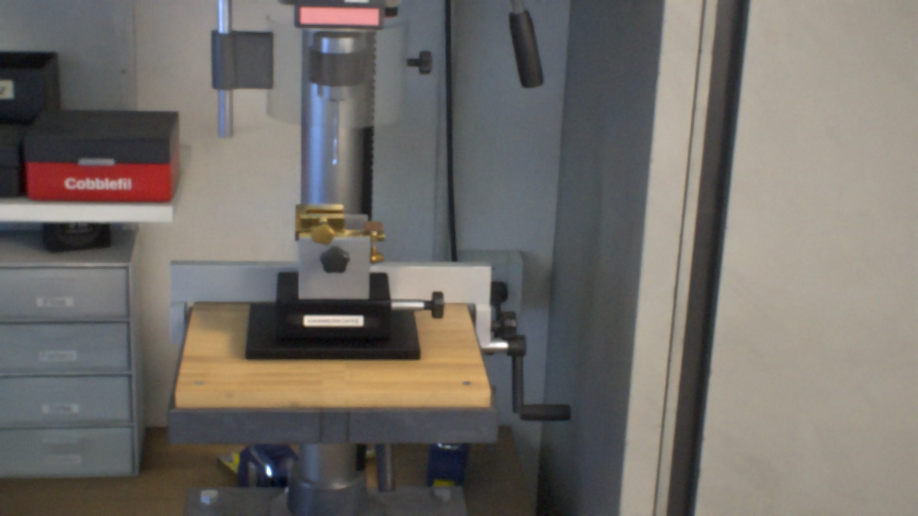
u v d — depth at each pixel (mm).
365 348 1350
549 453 1966
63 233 1772
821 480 1545
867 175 1434
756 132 1411
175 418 1275
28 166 1593
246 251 1918
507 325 1496
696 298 1483
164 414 1986
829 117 1411
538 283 1966
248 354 1341
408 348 1354
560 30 1854
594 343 1666
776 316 1477
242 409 1280
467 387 1305
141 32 1813
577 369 1769
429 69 1314
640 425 1499
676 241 1435
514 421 2032
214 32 1266
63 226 1769
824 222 1447
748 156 1418
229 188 1888
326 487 1596
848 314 1483
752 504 1548
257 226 1908
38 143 1584
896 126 1420
